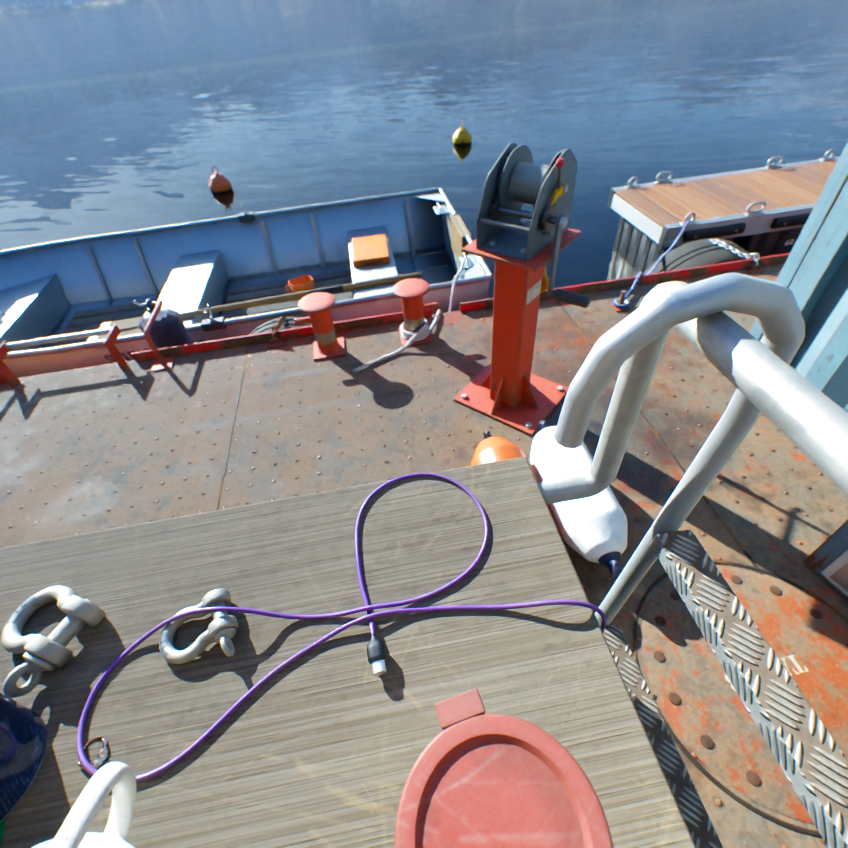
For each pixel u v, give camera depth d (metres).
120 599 0.414
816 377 1.492
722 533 1.289
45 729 0.341
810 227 1.424
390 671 0.354
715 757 0.933
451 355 1.973
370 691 0.345
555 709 0.328
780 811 0.871
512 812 0.223
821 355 1.463
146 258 3.655
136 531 0.465
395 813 0.294
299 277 3.497
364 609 0.383
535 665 0.350
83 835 0.243
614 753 0.308
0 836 0.299
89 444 1.744
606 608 0.601
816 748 0.330
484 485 0.474
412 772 0.235
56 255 3.510
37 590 0.426
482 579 0.402
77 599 0.382
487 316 2.169
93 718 0.346
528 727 0.245
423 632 0.373
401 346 2.048
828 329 1.445
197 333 2.523
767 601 1.143
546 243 1.261
